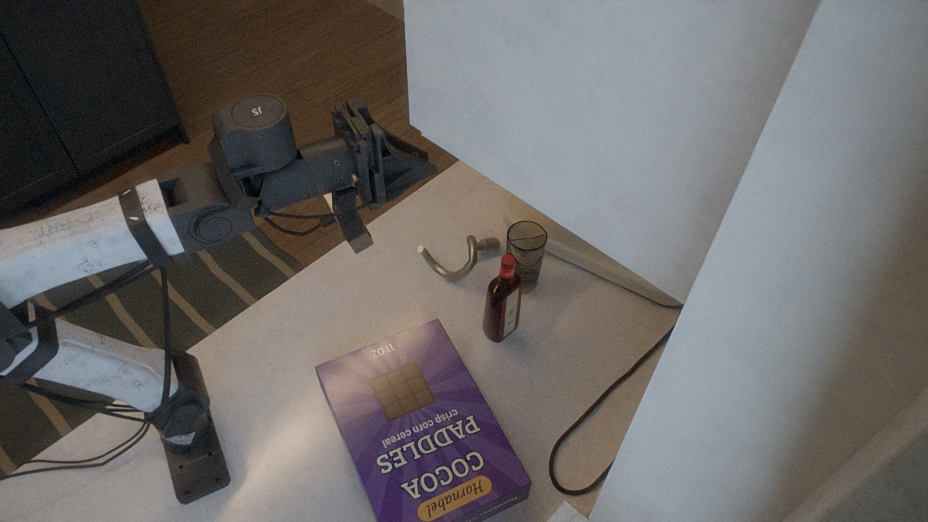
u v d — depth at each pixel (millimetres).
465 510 849
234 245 2407
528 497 917
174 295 2264
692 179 463
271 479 929
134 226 644
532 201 603
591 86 480
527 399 1011
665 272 534
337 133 745
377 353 993
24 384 716
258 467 939
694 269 510
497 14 505
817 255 331
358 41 3240
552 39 481
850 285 328
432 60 590
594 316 1108
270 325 1090
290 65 3110
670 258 521
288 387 1019
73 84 2288
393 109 2914
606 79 467
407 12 580
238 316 1100
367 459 890
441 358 989
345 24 3333
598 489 925
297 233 795
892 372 339
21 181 2338
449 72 583
